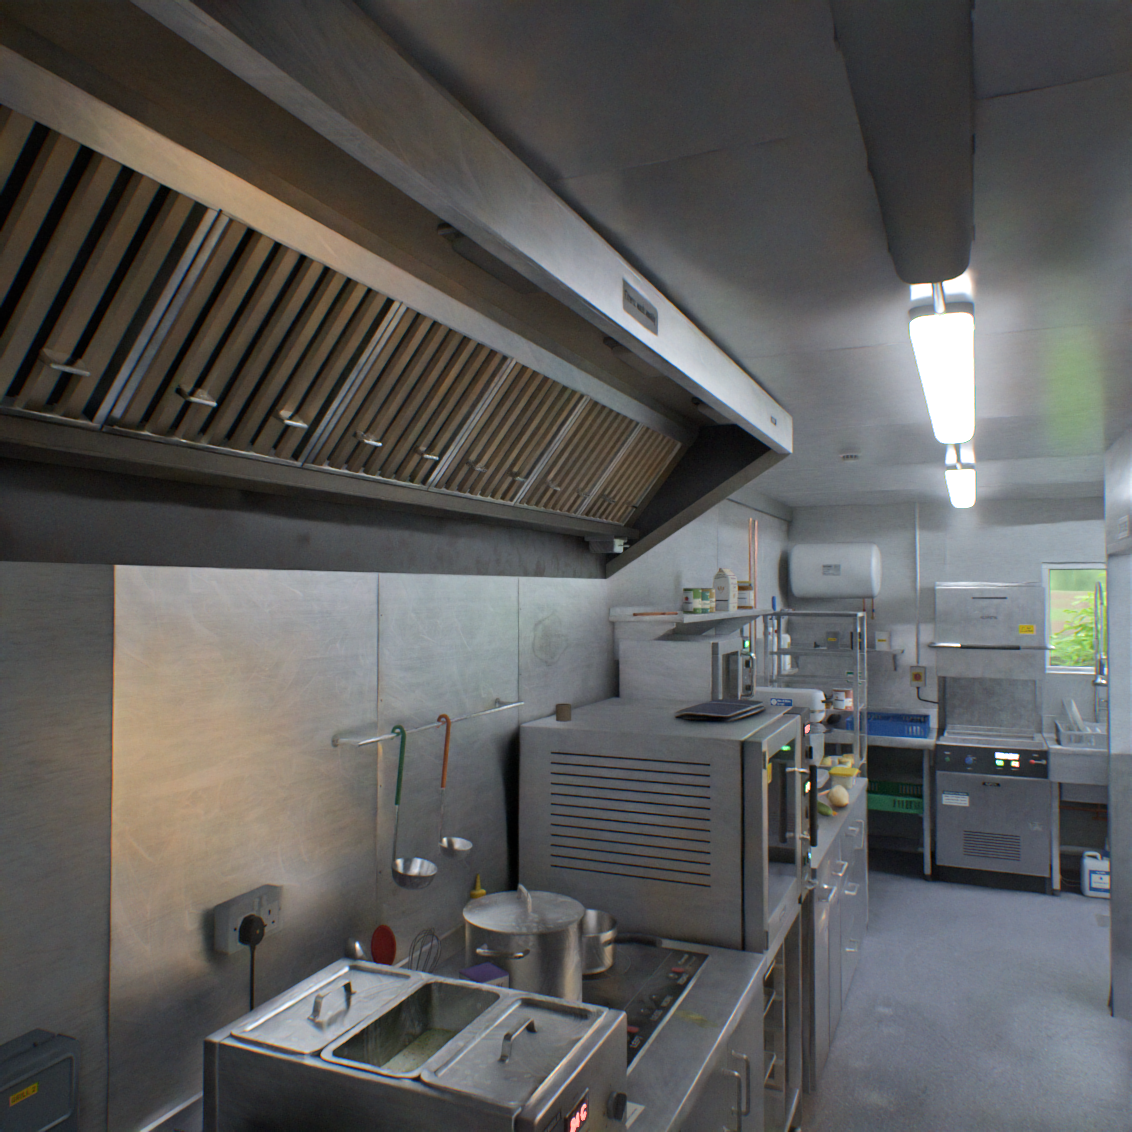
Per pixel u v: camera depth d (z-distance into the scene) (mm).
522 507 2683
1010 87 1163
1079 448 4119
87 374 1275
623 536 3367
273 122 1203
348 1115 1367
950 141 1145
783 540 6914
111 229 1208
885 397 3032
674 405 3044
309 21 910
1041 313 2112
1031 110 1219
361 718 2143
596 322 1692
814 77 1141
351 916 2103
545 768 2782
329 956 2030
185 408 1544
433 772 2425
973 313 2099
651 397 2918
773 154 1342
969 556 6568
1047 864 5725
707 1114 1960
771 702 4665
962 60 995
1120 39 1062
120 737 1539
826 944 3518
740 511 5649
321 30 926
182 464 1493
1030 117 1237
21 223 1113
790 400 3081
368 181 1377
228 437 1663
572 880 2739
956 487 4954
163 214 1252
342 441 1869
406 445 2034
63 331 1244
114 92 1103
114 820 1527
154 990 1599
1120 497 3808
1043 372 2683
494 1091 1312
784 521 6957
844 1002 4252
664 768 2635
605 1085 1482
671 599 4350
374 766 2188
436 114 1124
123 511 1547
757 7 1004
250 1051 1443
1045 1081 3573
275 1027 1520
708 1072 1933
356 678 2127
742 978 2329
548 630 3086
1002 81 1150
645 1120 1706
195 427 1533
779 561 6766
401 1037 1602
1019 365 2600
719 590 4396
